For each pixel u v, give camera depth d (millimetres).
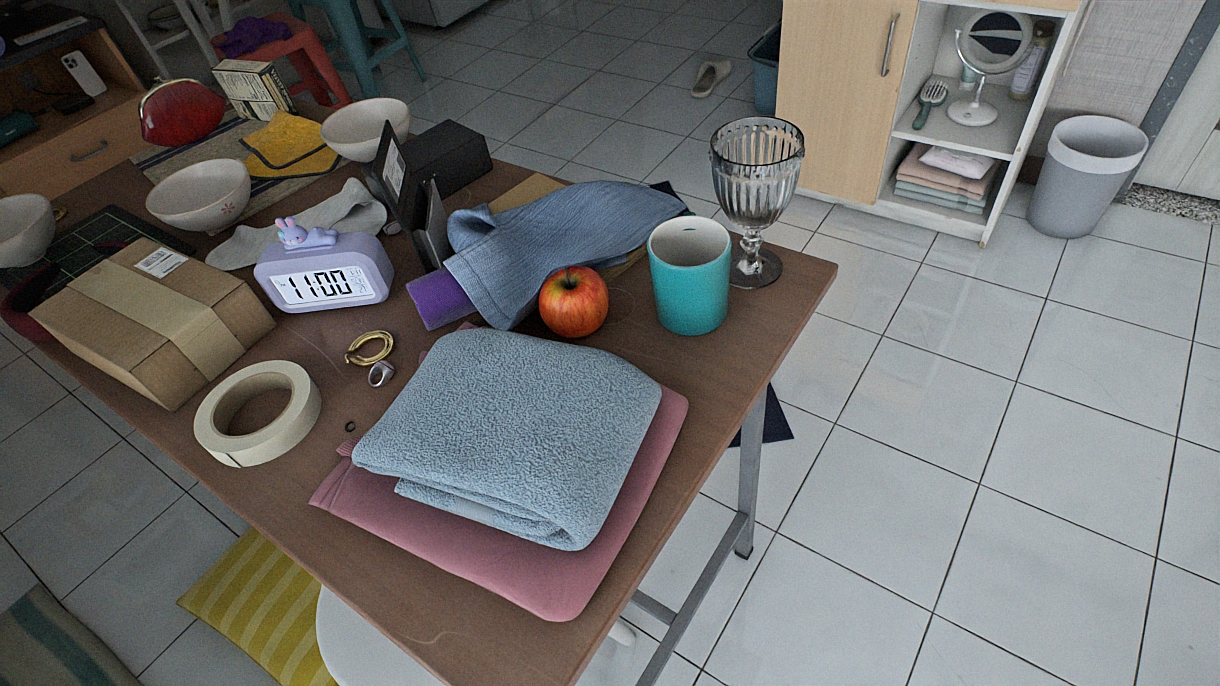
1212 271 1603
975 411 1415
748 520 1133
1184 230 1707
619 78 2629
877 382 1495
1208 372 1414
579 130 2393
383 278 724
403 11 3175
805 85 1698
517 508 489
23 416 1732
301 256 695
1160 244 1683
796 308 671
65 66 2250
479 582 497
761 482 1359
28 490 1563
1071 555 1190
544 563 498
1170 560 1165
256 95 1039
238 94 1051
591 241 749
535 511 479
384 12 3260
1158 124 1633
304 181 942
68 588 1376
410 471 513
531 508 478
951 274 1696
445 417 539
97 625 1313
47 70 2380
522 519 501
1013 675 1073
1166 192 1806
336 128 955
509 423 523
